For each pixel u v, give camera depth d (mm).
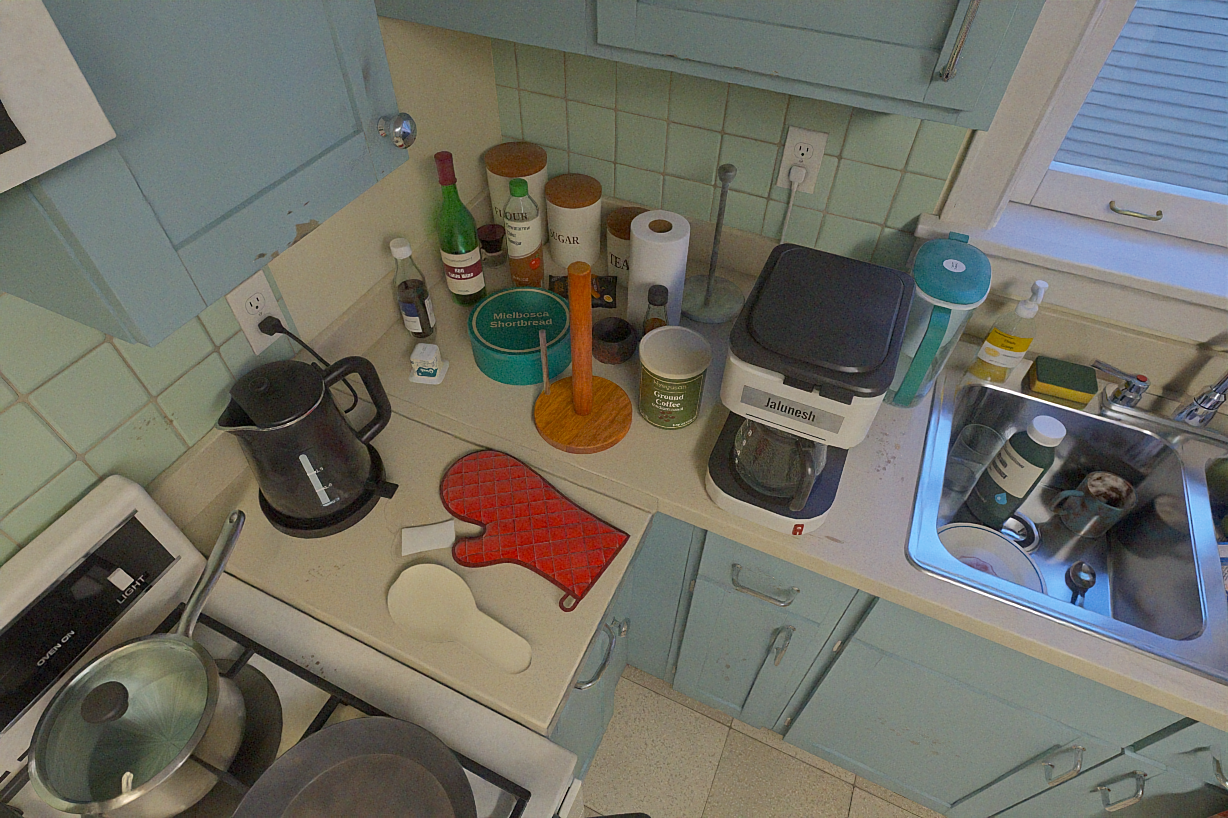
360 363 928
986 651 963
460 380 1181
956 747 1210
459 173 1351
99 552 775
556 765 793
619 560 945
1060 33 916
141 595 848
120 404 843
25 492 771
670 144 1285
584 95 1292
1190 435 1106
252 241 568
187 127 493
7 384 718
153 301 504
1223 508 1140
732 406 835
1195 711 830
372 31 614
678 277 1144
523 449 1078
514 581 922
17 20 281
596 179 1412
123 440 862
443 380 1181
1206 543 968
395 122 642
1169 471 1090
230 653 879
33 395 745
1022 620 890
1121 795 1085
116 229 462
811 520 943
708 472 999
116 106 445
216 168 524
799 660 1222
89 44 419
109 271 467
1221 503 1136
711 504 1010
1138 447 1133
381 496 969
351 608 893
